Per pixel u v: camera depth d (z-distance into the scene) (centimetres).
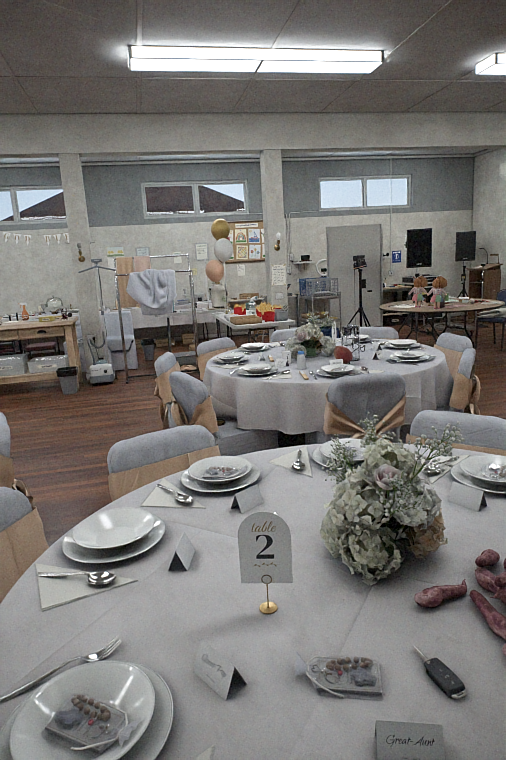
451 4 408.8
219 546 123.7
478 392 312.0
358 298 876.1
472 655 85.8
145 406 539.9
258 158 964.7
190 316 921.3
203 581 110.4
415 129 720.2
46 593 109.2
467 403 296.2
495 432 183.0
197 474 160.9
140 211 944.4
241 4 388.3
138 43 442.5
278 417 293.2
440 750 67.5
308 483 155.4
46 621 100.7
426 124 722.1
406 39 468.5
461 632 91.1
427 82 593.6
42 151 628.5
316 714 76.5
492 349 728.6
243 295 966.5
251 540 97.5
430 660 83.4
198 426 200.3
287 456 177.2
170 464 191.3
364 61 490.9
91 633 96.6
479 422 186.7
